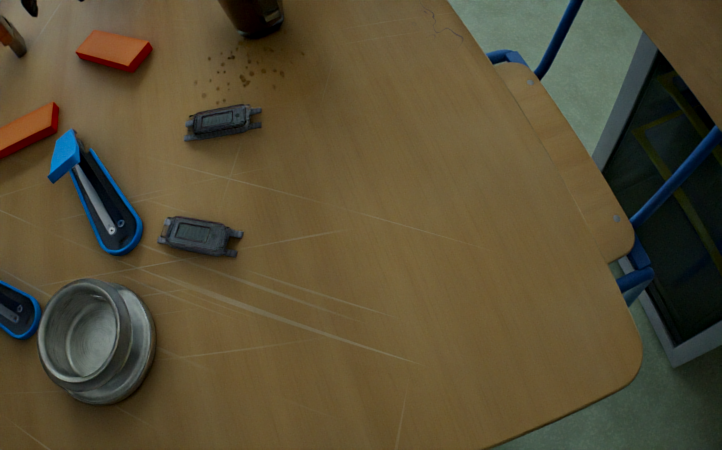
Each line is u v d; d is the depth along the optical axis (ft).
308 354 1.213
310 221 1.346
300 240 1.329
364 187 1.364
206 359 1.237
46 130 1.586
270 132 1.472
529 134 1.366
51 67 1.765
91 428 1.197
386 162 1.385
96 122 1.596
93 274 1.371
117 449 1.169
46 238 1.444
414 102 1.450
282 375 1.201
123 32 1.766
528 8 4.808
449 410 1.121
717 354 3.277
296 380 1.192
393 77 1.495
